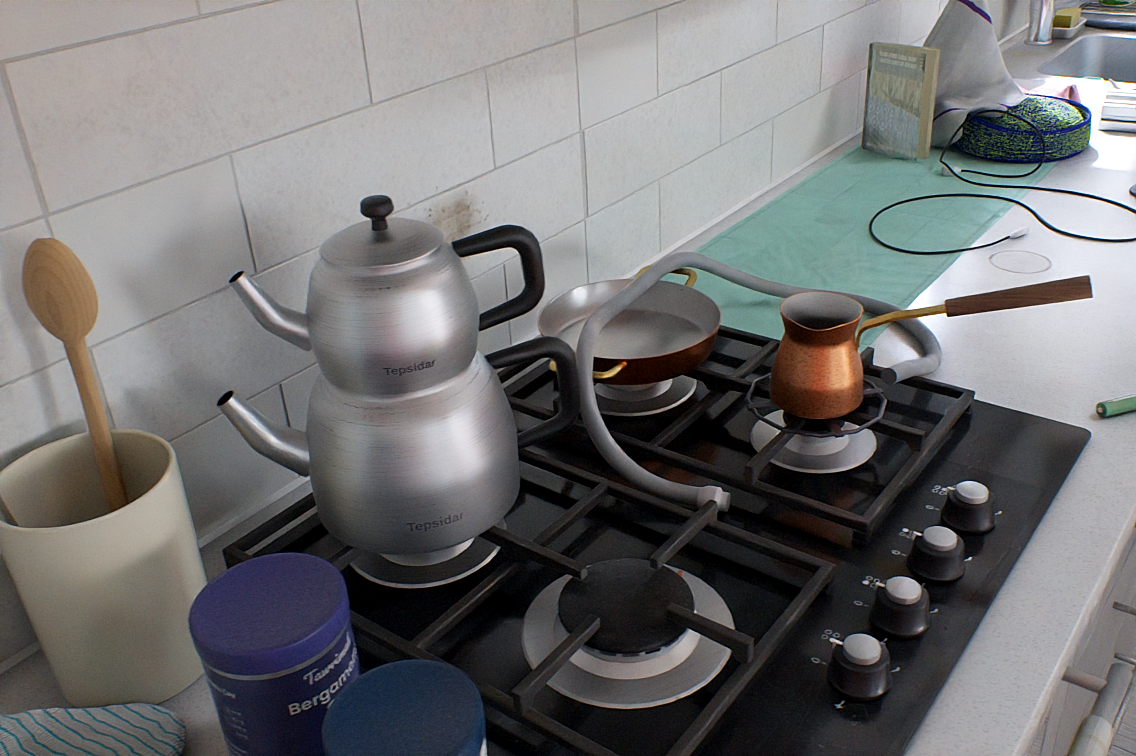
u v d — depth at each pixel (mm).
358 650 771
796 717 694
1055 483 899
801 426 939
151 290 806
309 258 921
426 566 846
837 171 1637
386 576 839
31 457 740
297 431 806
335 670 639
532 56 1088
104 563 680
